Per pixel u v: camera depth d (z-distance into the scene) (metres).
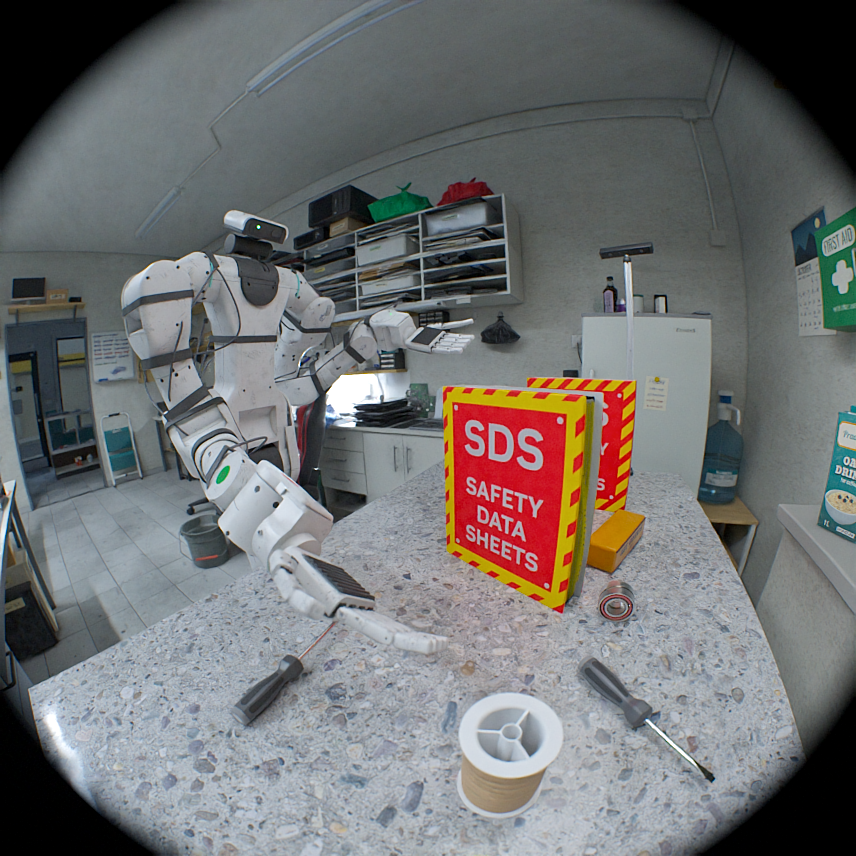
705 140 1.212
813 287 0.720
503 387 0.532
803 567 0.343
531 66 1.242
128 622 1.220
